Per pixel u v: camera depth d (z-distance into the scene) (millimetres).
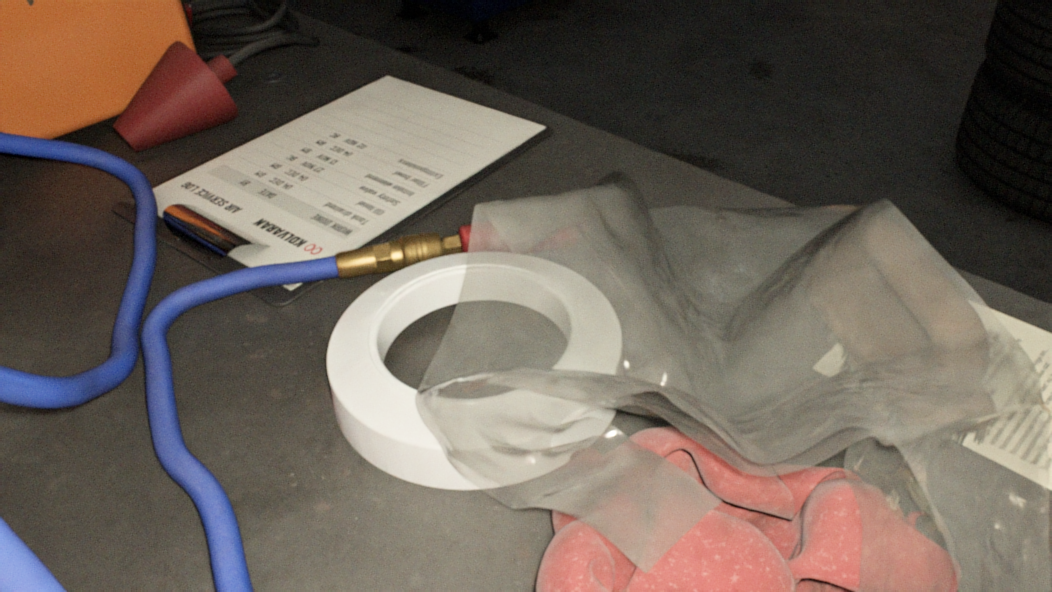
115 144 780
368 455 457
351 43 954
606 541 354
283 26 949
